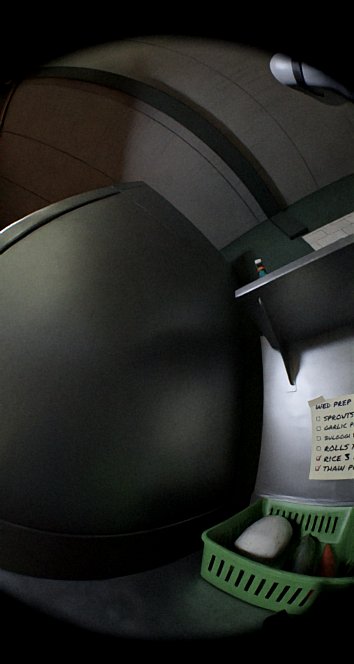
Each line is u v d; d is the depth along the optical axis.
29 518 0.058
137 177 0.777
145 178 0.782
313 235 0.459
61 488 0.108
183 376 0.303
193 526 0.188
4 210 0.859
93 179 0.778
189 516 0.195
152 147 0.562
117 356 0.225
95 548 0.080
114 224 0.295
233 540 0.112
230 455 0.331
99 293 0.232
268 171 0.545
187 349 0.334
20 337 0.138
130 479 0.170
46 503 0.086
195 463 0.254
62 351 0.173
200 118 0.313
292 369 0.362
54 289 0.182
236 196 0.783
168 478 0.207
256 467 0.293
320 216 0.441
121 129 0.423
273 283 0.266
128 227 0.324
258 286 0.286
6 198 0.728
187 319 0.364
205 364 0.361
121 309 0.253
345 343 0.258
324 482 0.147
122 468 0.170
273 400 0.367
